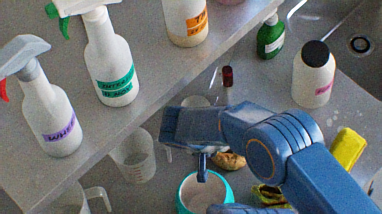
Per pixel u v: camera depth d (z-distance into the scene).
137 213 1.599
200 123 1.227
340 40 2.071
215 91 1.728
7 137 1.144
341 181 1.021
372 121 1.659
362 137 1.642
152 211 1.599
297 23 1.894
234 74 1.751
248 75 1.747
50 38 1.231
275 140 1.038
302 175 1.020
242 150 1.129
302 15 1.886
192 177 1.536
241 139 1.120
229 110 1.152
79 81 1.183
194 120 1.248
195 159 1.651
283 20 1.817
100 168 1.660
